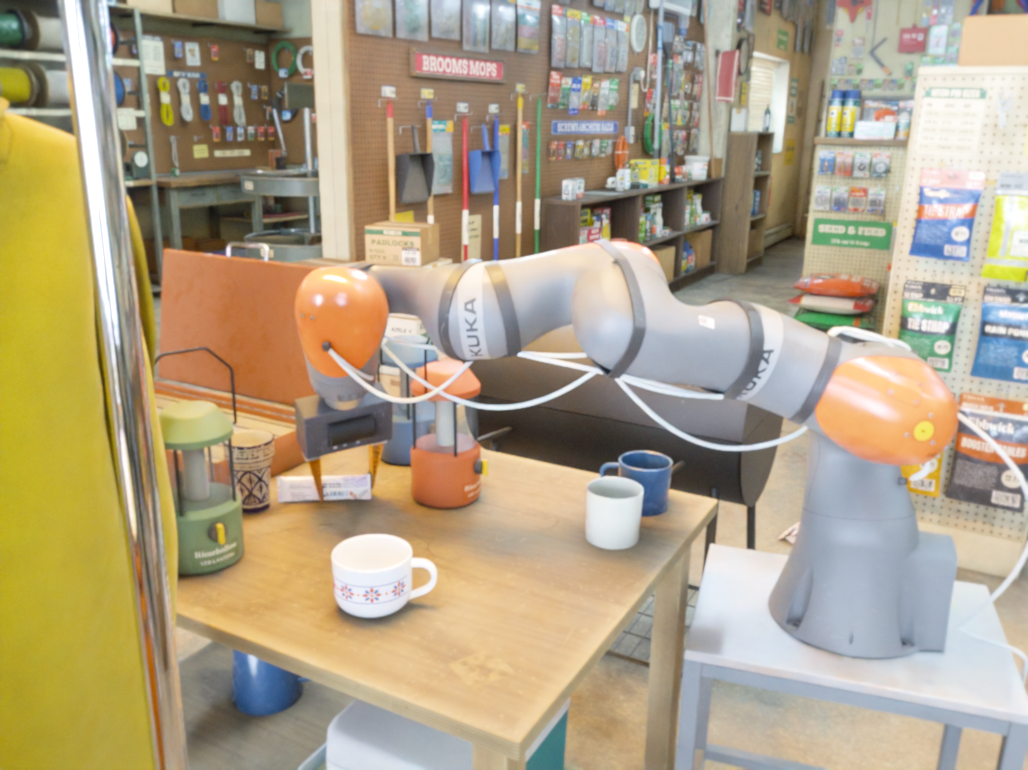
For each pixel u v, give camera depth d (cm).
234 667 187.6
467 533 135.8
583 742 206.9
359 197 407.9
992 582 281.9
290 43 794.0
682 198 733.2
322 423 133.2
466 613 113.9
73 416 83.4
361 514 141.8
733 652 131.9
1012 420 266.9
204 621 111.4
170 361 184.5
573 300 121.6
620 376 117.3
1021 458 266.7
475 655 105.0
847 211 538.0
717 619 140.6
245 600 116.2
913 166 269.1
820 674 127.0
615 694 224.3
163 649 62.5
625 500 129.2
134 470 58.3
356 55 391.3
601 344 115.5
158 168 726.4
